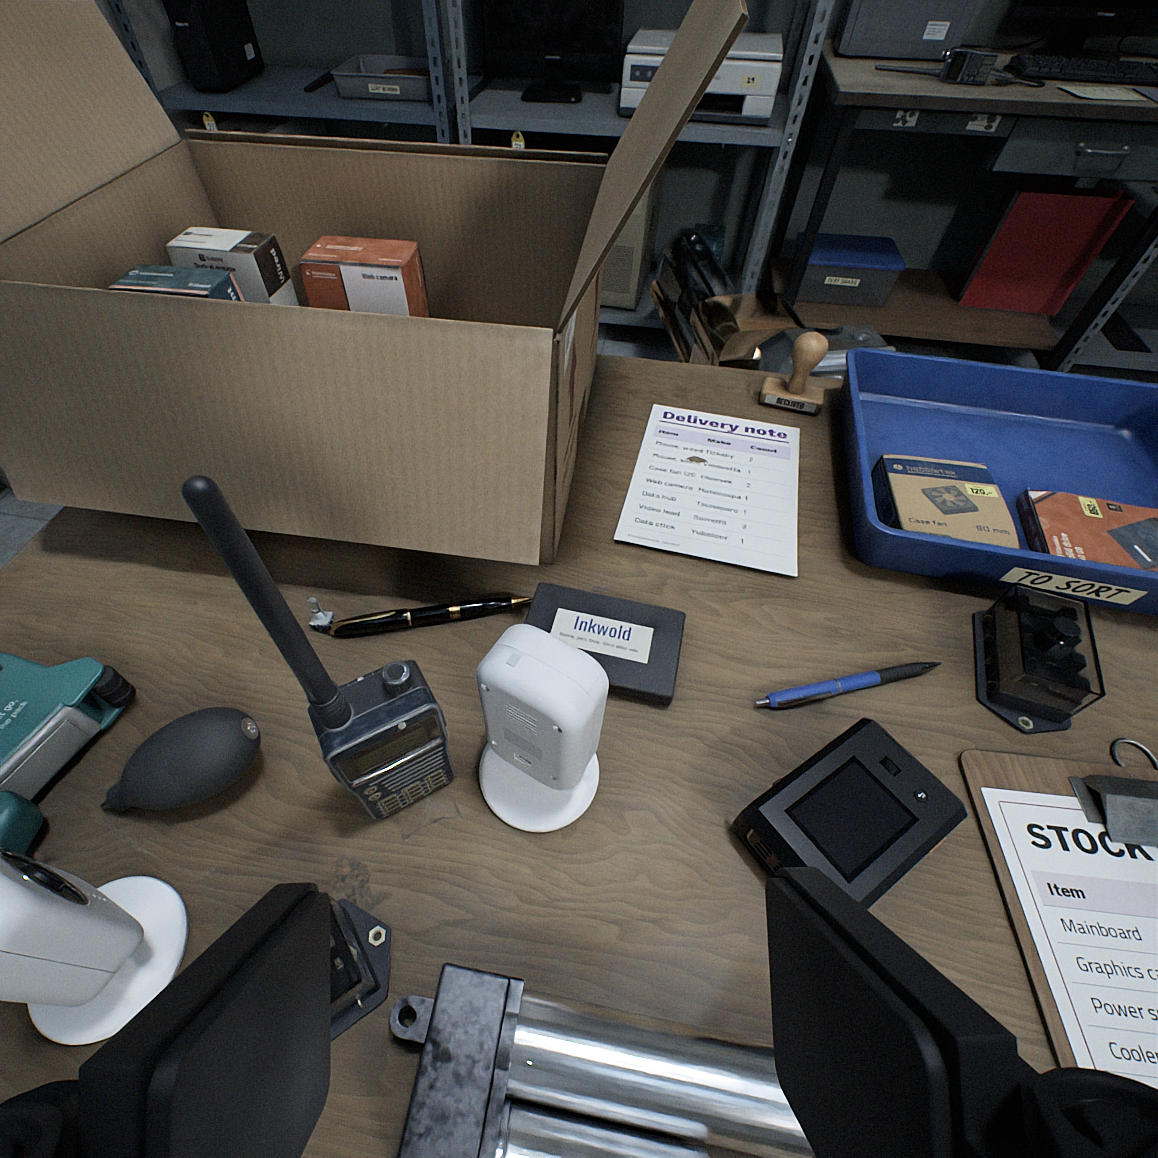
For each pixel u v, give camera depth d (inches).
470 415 13.85
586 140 78.90
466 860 13.33
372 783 12.40
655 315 78.38
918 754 14.94
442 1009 10.19
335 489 15.42
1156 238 62.51
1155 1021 11.43
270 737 15.15
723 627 17.35
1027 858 13.26
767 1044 10.36
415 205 21.94
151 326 13.88
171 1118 1.98
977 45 64.09
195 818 13.88
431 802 14.14
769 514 20.25
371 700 11.42
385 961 12.00
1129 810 13.63
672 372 25.75
